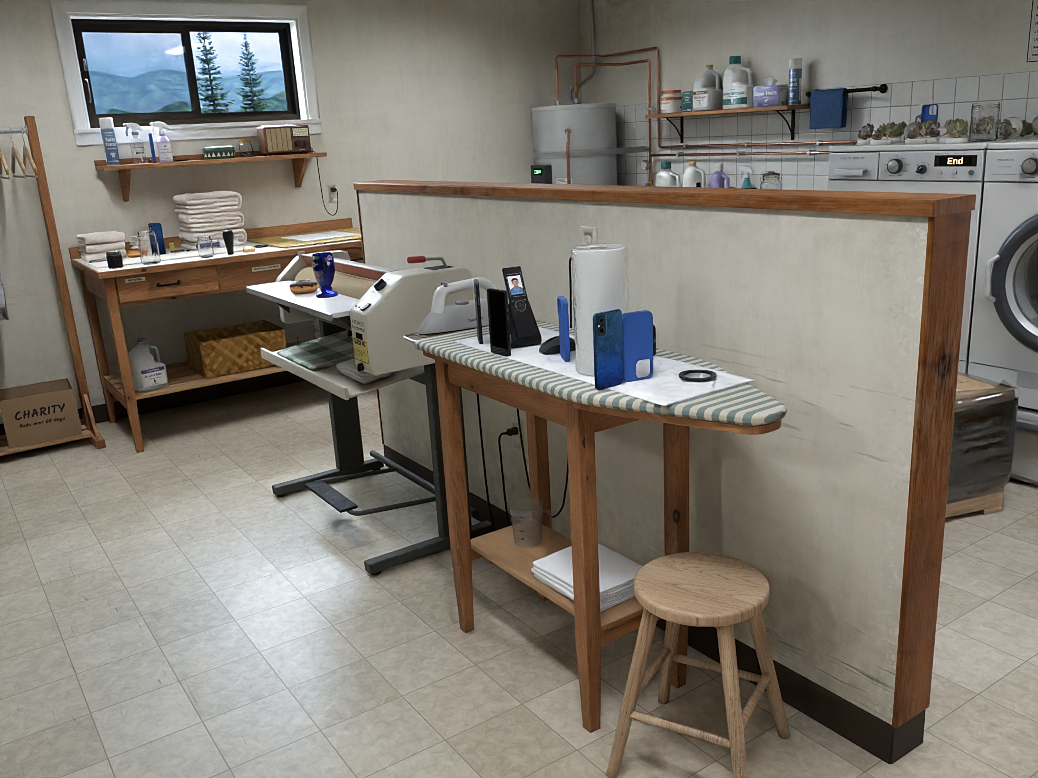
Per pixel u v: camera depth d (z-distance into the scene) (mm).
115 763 2181
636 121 5954
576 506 2032
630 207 2374
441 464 3103
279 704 2375
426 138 5739
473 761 2118
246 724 2301
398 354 2865
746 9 5046
